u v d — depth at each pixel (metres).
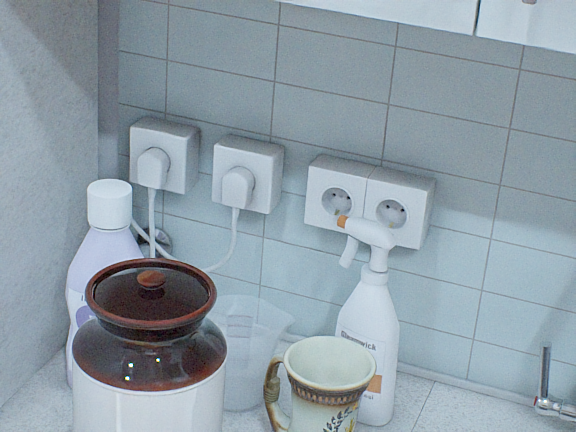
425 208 1.423
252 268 1.603
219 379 1.258
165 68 1.524
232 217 1.509
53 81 1.393
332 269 1.557
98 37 1.552
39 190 1.420
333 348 1.365
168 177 1.538
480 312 1.503
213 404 1.260
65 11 1.383
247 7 1.446
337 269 1.554
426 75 1.398
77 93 1.457
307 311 1.599
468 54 1.369
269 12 1.438
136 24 1.513
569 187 1.391
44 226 1.453
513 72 1.358
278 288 1.601
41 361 1.527
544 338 1.485
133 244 1.410
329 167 1.455
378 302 1.401
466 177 1.433
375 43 1.405
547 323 1.475
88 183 1.540
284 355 1.324
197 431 1.252
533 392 1.523
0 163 1.322
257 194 1.499
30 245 1.430
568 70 1.334
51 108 1.403
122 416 1.218
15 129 1.336
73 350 1.250
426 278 1.511
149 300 1.216
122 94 1.564
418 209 1.425
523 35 0.989
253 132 1.515
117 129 1.601
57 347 1.562
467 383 1.545
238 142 1.505
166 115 1.552
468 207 1.449
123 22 1.518
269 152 1.483
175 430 1.233
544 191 1.404
